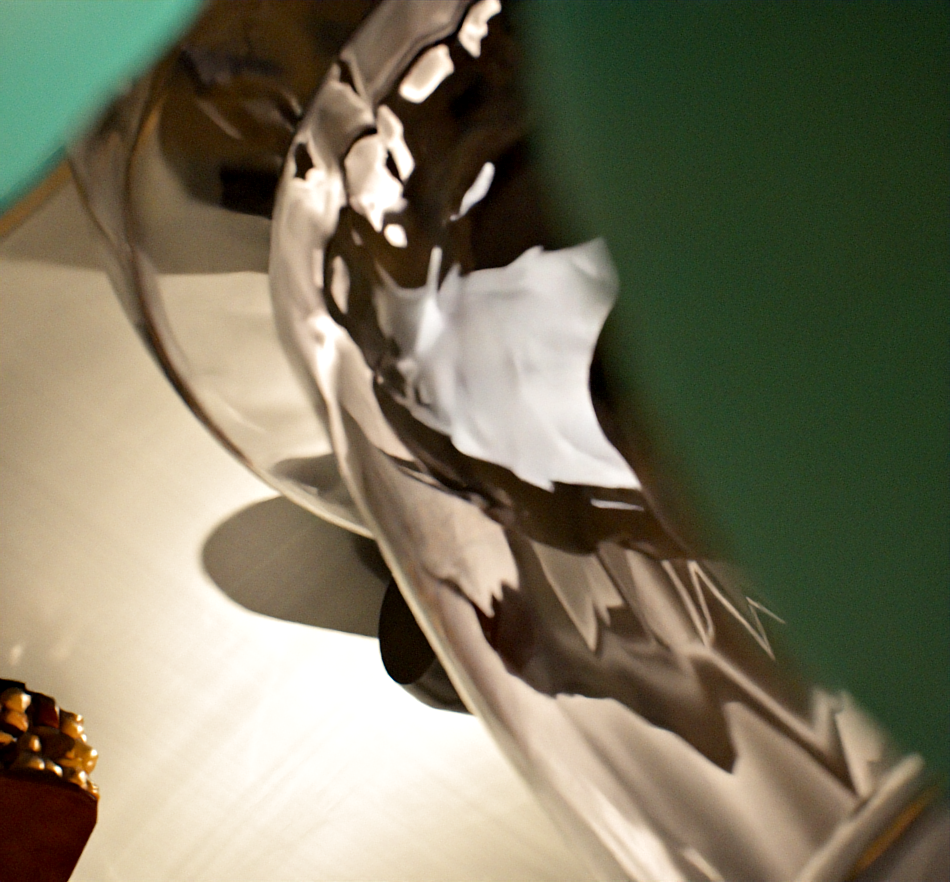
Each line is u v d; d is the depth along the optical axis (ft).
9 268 0.680
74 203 0.674
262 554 0.772
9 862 0.738
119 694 0.787
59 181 0.671
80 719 0.771
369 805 0.856
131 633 0.773
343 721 0.827
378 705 0.828
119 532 0.748
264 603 0.784
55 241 0.680
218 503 0.754
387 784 0.853
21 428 0.713
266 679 0.804
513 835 0.890
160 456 0.736
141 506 0.744
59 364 0.704
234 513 0.758
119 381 0.715
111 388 0.715
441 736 0.847
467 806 0.873
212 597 0.775
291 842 0.854
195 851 0.841
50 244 0.680
